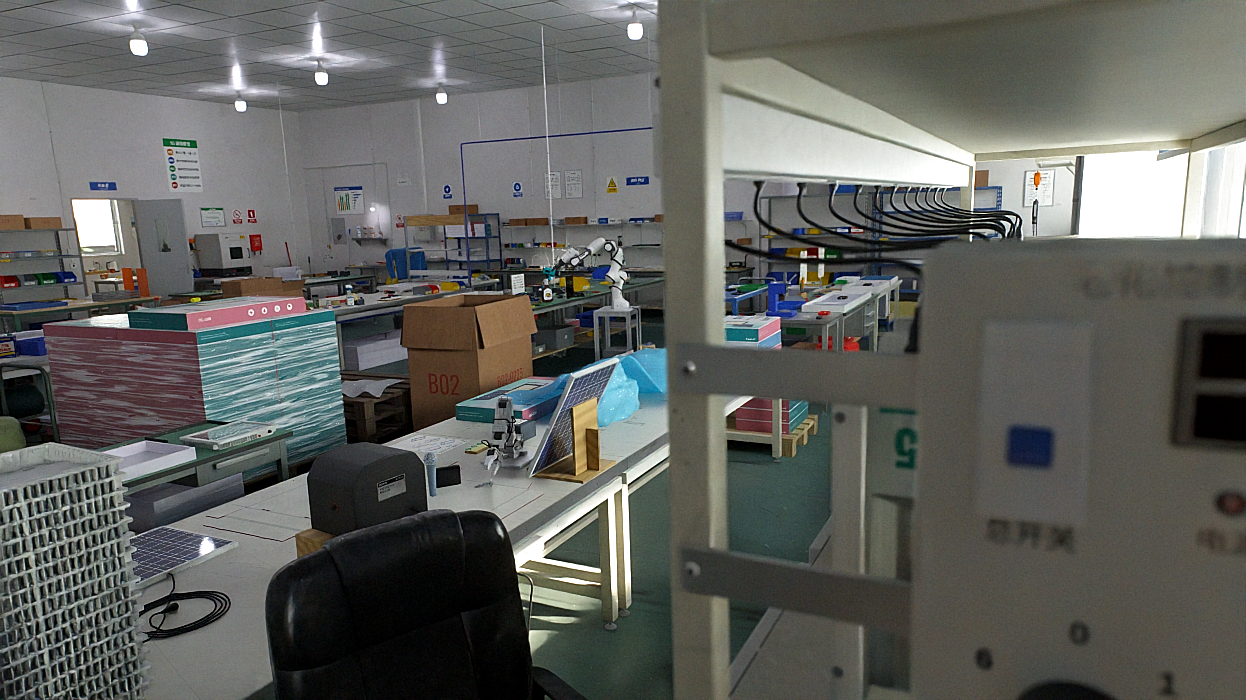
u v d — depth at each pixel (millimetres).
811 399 467
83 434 5363
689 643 539
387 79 12325
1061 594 346
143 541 2579
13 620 1536
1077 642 346
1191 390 311
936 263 346
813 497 4822
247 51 10059
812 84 683
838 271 11675
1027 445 328
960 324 345
